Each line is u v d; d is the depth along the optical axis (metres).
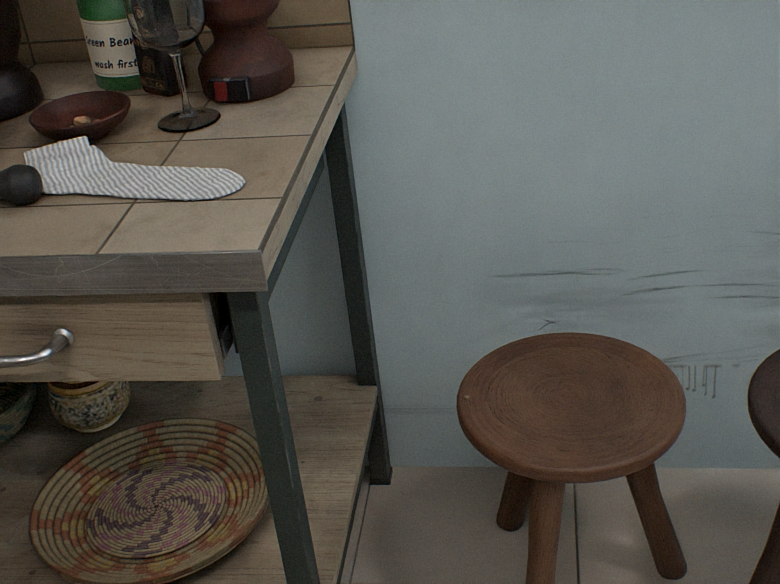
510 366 1.381
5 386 1.658
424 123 1.404
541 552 1.306
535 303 1.530
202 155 1.085
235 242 0.908
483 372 1.373
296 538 1.110
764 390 1.235
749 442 1.615
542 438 1.249
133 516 1.366
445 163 1.431
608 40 1.316
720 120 1.352
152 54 1.221
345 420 1.521
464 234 1.485
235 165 1.054
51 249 0.931
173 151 1.102
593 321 1.534
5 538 1.375
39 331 0.983
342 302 1.570
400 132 1.415
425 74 1.368
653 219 1.437
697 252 1.455
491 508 1.620
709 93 1.335
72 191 1.028
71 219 0.981
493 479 1.676
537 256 1.489
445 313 1.558
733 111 1.344
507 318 1.550
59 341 0.970
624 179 1.411
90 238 0.942
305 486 1.405
